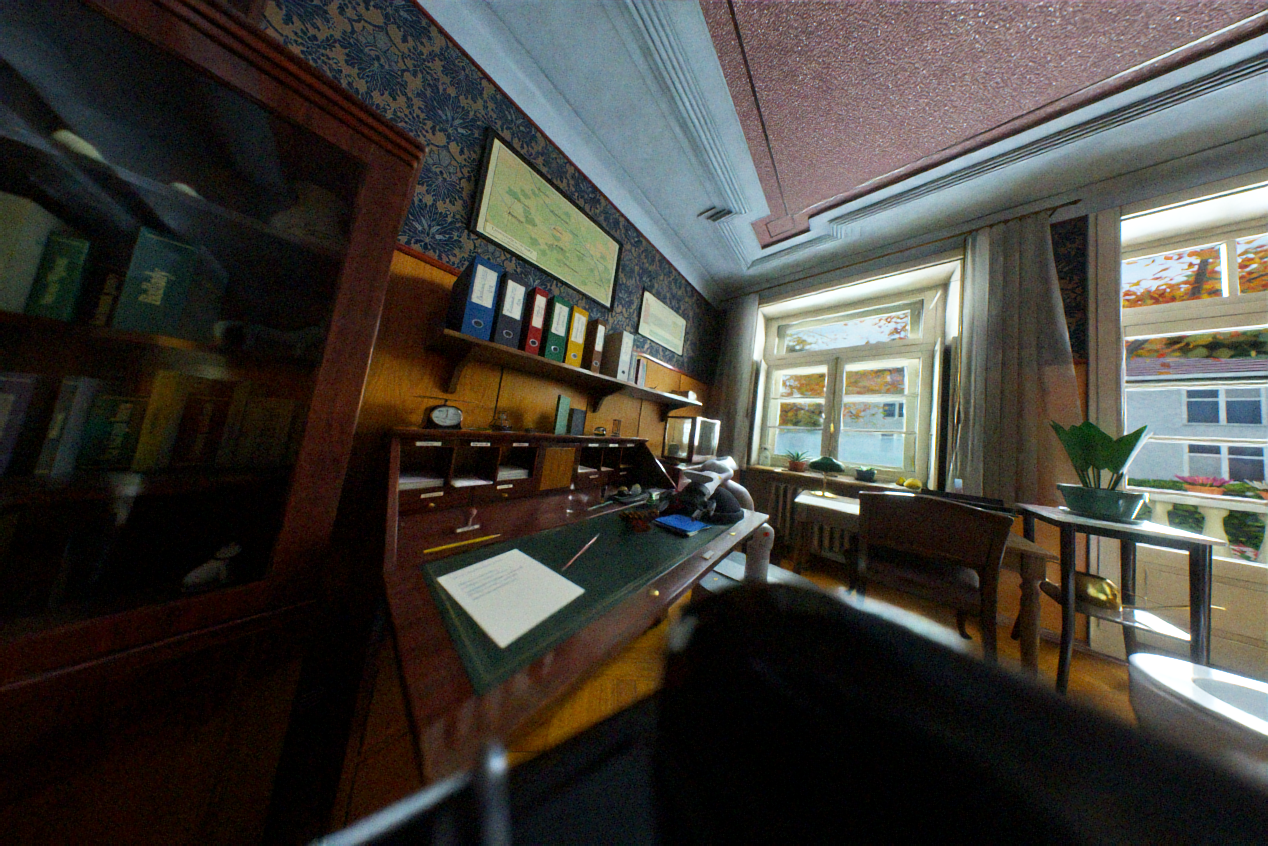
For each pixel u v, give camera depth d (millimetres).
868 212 1515
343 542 751
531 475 953
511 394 1096
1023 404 1329
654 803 127
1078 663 1087
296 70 417
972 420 1376
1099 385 1227
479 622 348
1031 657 911
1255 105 974
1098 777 56
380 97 771
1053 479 1279
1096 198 1319
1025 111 1045
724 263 2094
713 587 1050
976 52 903
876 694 84
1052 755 61
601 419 1497
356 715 426
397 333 814
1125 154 1157
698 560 573
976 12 822
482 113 974
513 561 505
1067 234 1368
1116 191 1282
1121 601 1026
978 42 881
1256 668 1080
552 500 927
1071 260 1348
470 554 519
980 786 66
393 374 812
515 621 355
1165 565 1229
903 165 1278
